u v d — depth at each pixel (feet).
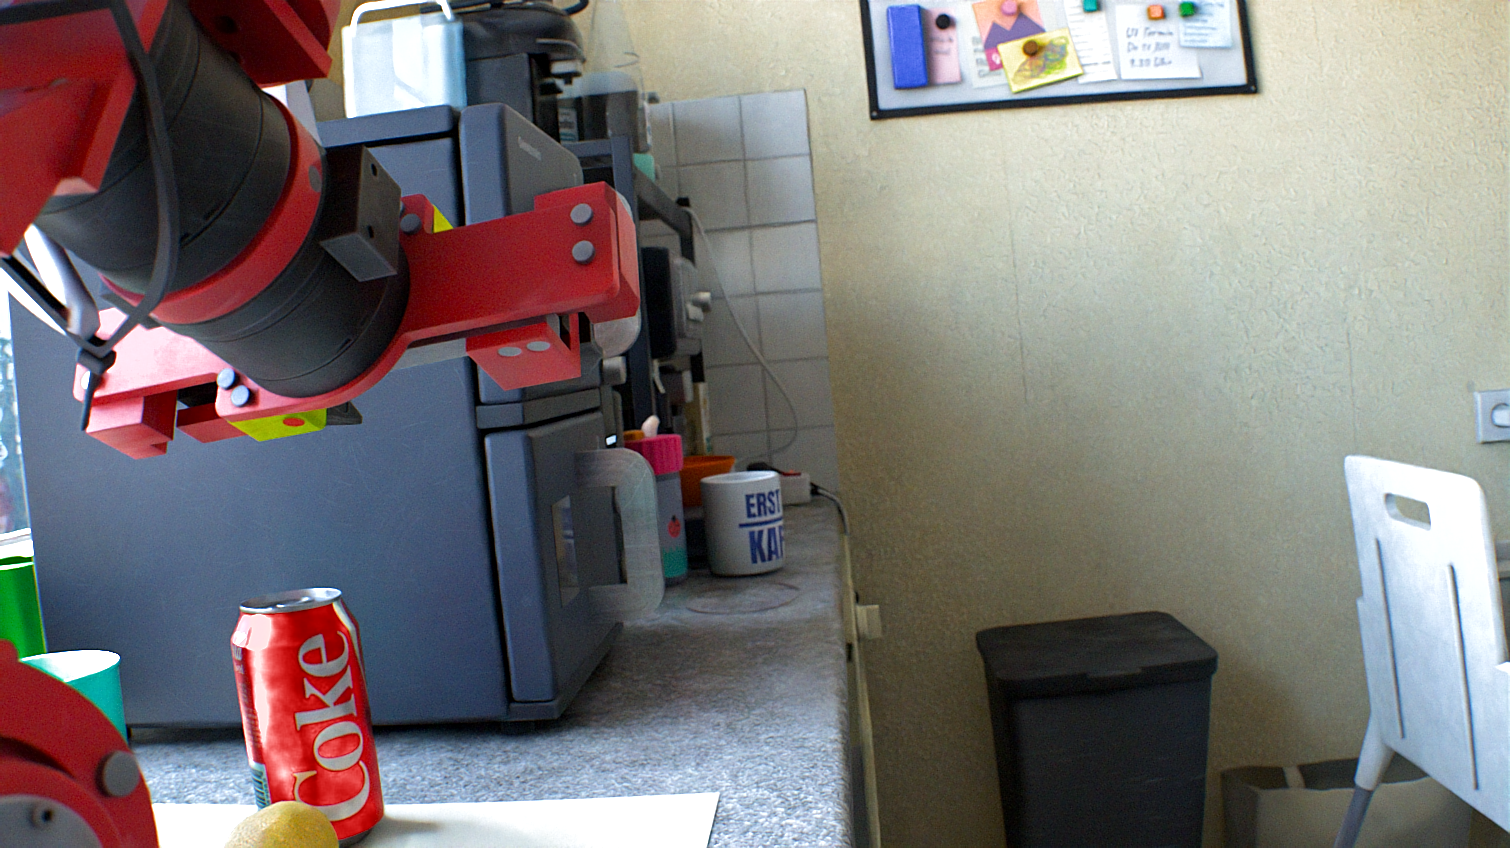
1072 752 4.896
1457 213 5.692
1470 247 5.694
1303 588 5.787
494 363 1.005
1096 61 5.728
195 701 2.275
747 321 5.870
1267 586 5.795
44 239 0.770
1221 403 5.780
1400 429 5.740
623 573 3.065
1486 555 3.482
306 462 2.248
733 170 5.851
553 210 0.981
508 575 2.236
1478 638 3.595
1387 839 5.210
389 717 2.256
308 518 2.251
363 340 0.929
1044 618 5.851
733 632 3.060
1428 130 5.686
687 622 3.223
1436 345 5.719
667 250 4.102
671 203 5.037
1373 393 5.742
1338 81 5.702
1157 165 5.759
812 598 3.402
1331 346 5.745
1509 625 4.529
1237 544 5.796
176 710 2.278
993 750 5.882
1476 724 3.683
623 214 1.019
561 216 0.977
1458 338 5.712
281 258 0.801
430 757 2.180
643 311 3.991
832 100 5.834
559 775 2.042
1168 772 4.889
